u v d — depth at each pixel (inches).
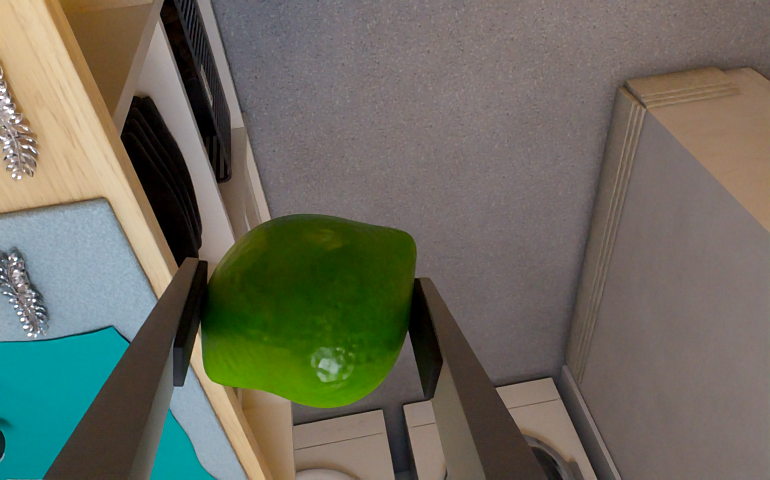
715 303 51.24
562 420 86.84
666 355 61.13
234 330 4.81
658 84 58.65
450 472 4.40
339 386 4.86
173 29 45.52
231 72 52.77
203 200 36.77
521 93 58.99
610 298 72.24
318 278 4.65
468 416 4.20
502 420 4.22
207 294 5.07
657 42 57.72
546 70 57.76
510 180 66.08
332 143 59.24
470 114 59.63
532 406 88.91
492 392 4.48
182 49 46.10
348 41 52.64
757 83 58.66
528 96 59.35
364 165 61.60
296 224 5.06
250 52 51.86
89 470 3.29
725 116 54.83
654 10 55.46
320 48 52.65
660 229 58.09
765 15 57.69
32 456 27.87
